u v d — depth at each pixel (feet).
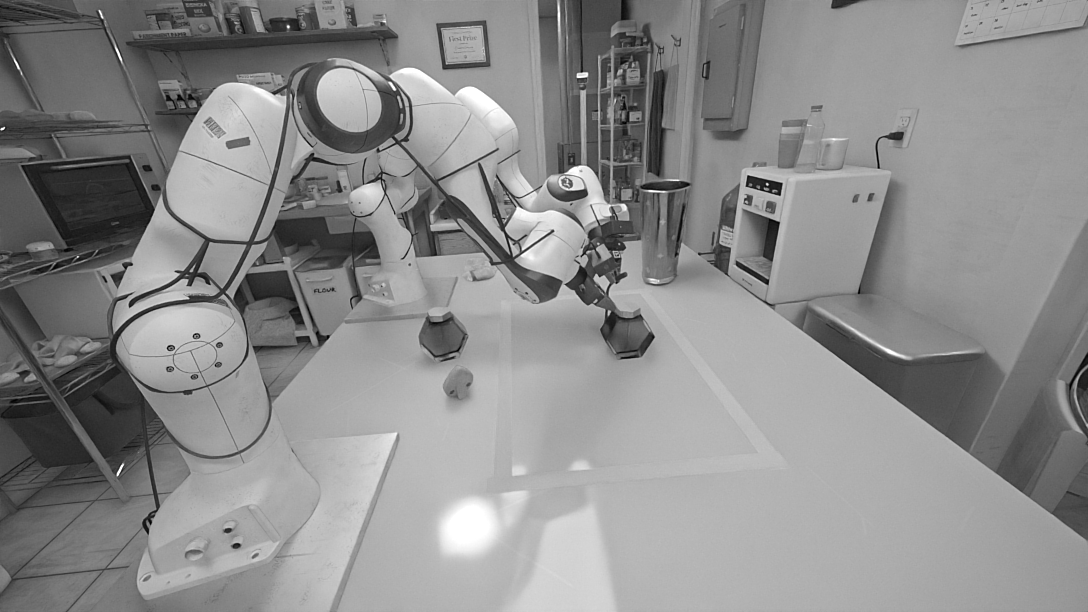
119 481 5.123
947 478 2.038
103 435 5.192
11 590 4.244
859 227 4.489
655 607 1.593
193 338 1.325
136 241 7.260
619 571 1.727
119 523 4.917
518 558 1.807
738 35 6.538
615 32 11.514
